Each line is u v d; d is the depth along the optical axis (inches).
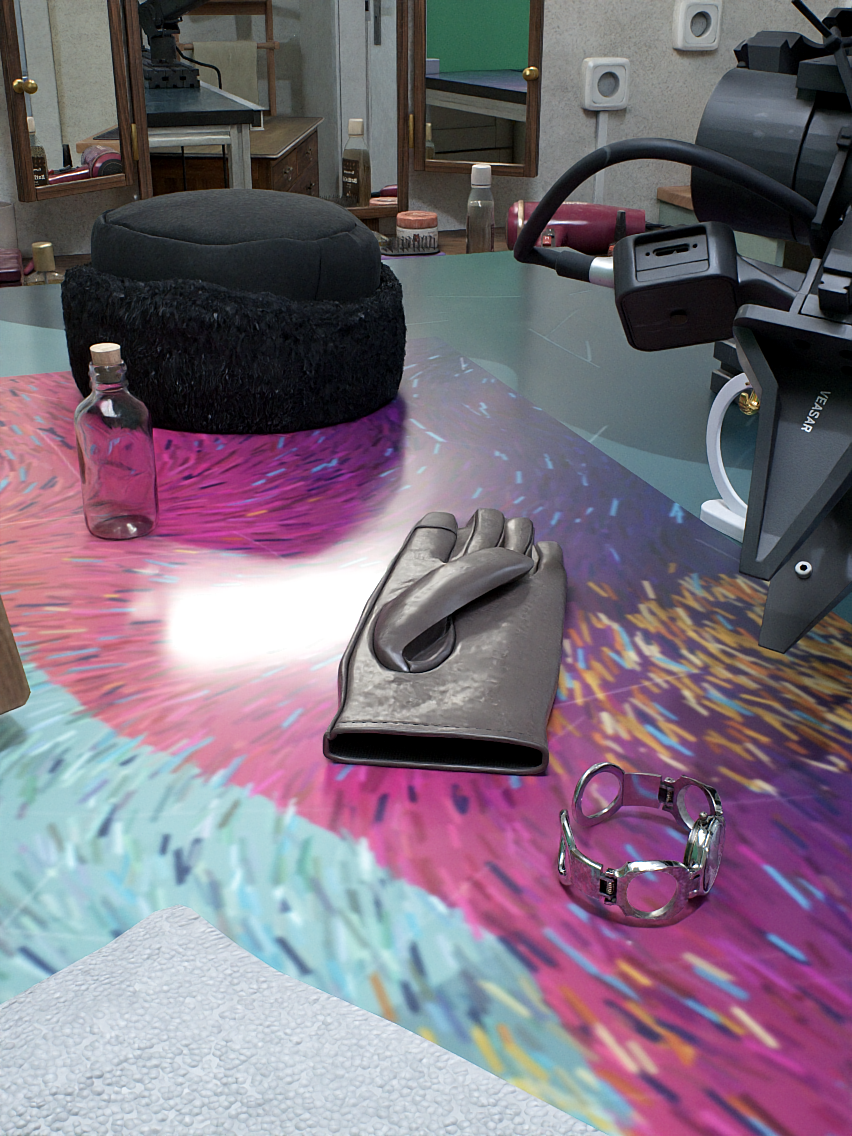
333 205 37.00
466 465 32.23
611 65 86.34
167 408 34.13
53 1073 11.76
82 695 22.20
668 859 18.23
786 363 17.58
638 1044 15.14
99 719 21.51
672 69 88.85
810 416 17.36
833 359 16.98
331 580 26.30
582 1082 14.63
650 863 16.60
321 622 24.65
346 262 34.14
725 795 19.62
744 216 20.80
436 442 33.74
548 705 21.09
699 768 20.27
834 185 19.53
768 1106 14.33
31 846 18.45
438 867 18.06
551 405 36.85
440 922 17.03
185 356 33.29
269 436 34.11
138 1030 12.39
